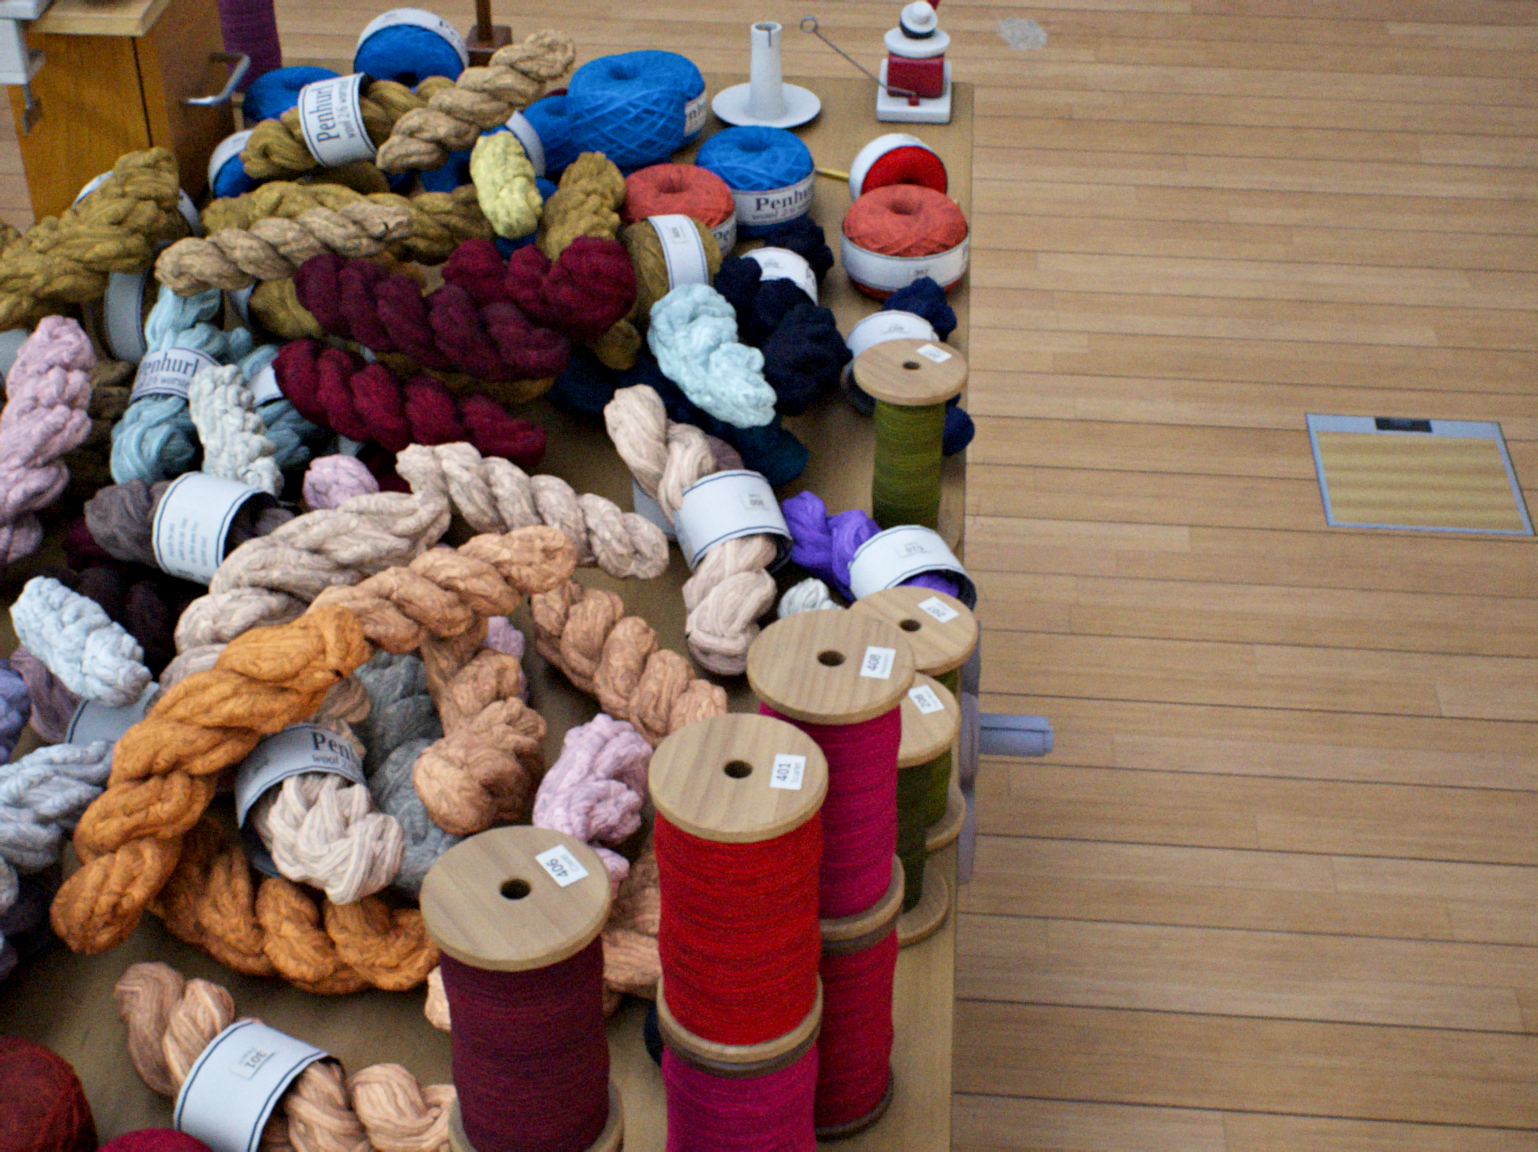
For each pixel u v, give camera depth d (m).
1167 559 3.023
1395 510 3.119
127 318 1.784
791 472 1.683
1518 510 3.120
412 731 1.412
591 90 1.990
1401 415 3.315
